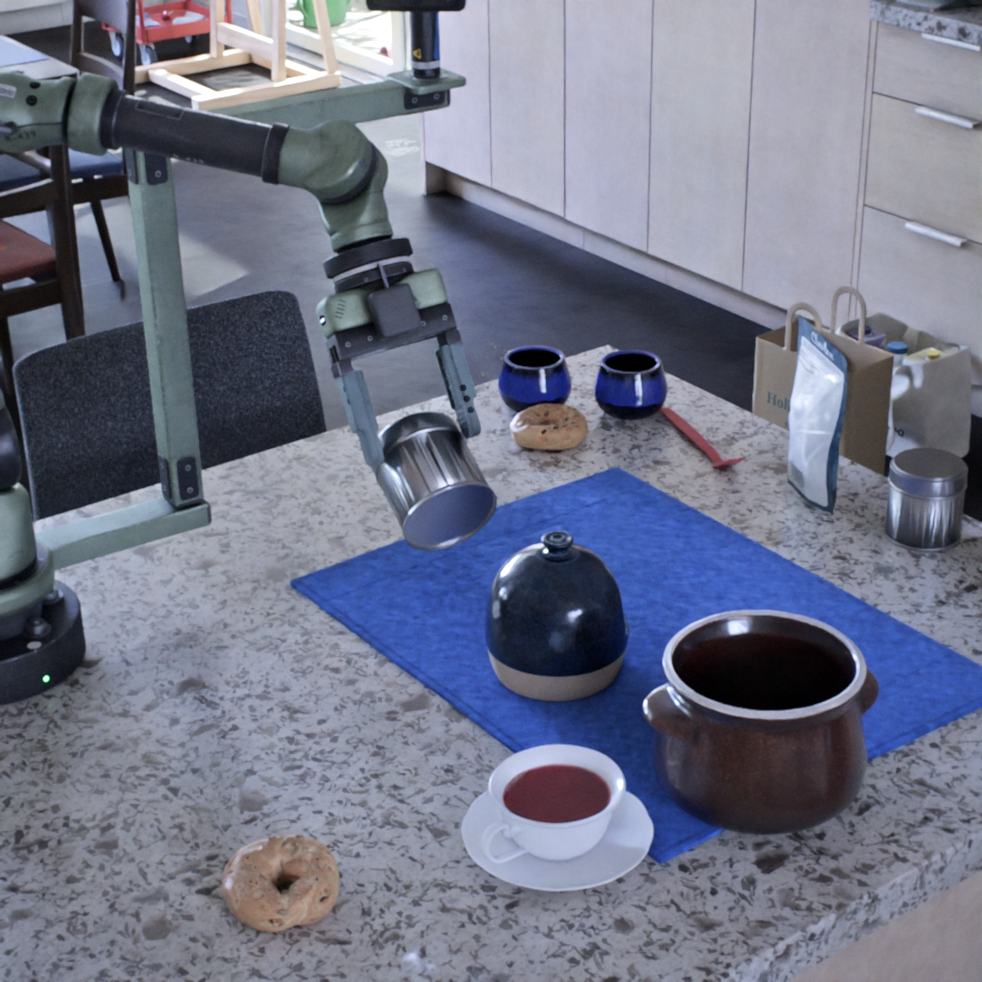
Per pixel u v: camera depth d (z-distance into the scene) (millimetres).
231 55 7293
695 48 4664
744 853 1470
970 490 4006
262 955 1373
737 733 1436
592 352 2375
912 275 4285
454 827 1506
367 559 1894
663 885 1437
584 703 1655
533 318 4925
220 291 5139
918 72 4101
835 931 1412
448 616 1792
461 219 5648
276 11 6796
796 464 2001
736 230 4730
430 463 1438
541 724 1627
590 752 1490
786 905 1414
